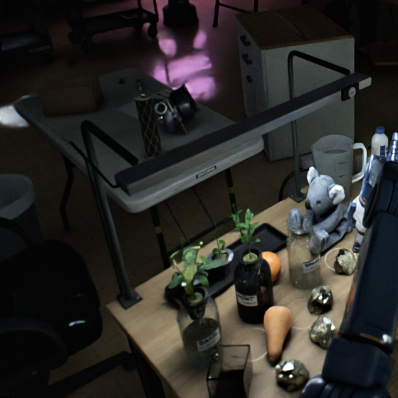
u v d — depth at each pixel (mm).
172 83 4487
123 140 2108
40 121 2243
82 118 2275
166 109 2096
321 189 1423
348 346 704
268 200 2995
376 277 770
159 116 2107
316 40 3167
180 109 2118
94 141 2097
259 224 1551
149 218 2829
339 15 4858
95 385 1940
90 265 2501
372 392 661
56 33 5658
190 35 5674
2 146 3488
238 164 3336
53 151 3442
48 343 1491
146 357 1143
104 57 5025
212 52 5202
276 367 1095
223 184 3132
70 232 2715
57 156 3386
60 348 1463
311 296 1256
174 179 1865
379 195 851
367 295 748
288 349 1161
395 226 834
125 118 2282
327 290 1268
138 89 2563
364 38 5073
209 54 5149
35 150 3449
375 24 5143
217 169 1977
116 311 1249
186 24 5979
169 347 1160
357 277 785
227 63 4937
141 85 2607
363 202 1230
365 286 756
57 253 1783
